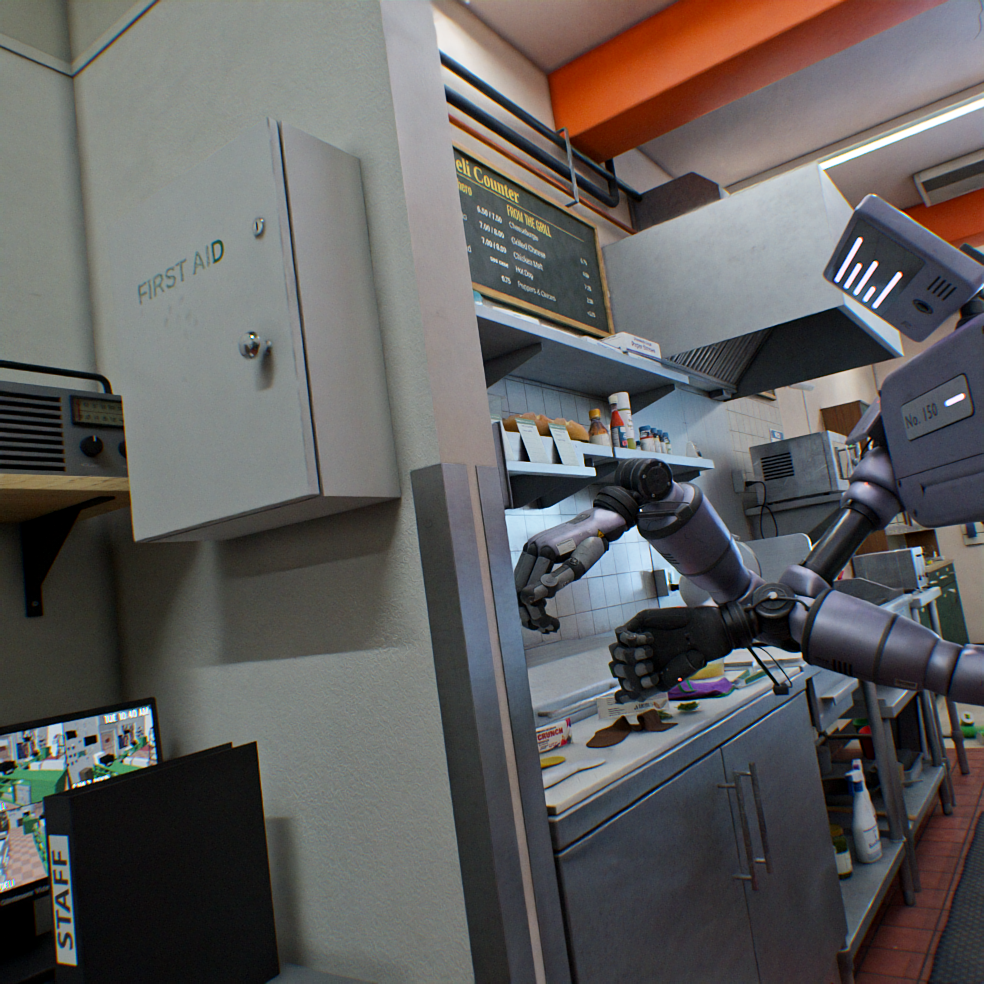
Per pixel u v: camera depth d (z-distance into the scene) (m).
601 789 1.176
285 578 1.159
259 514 1.005
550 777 1.177
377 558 1.058
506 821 0.974
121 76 1.432
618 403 2.626
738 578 1.597
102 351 1.450
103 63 1.467
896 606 3.256
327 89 1.129
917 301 1.499
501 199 2.703
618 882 1.161
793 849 1.750
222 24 1.269
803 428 5.439
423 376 1.019
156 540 1.120
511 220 2.731
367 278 1.060
